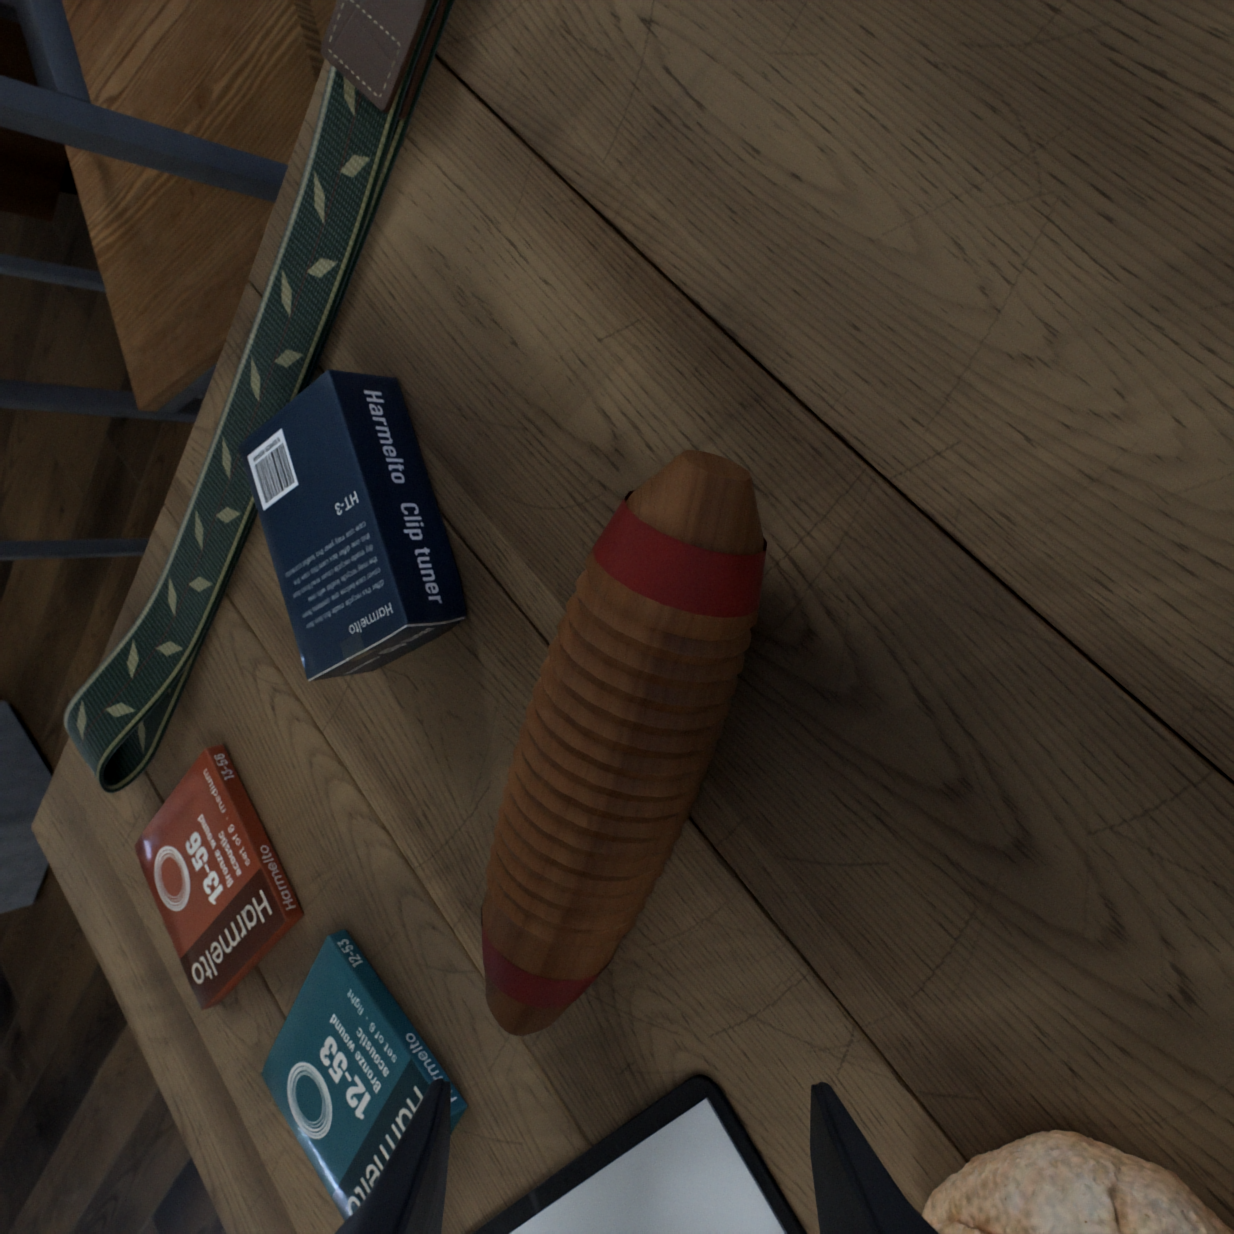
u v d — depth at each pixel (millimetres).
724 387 393
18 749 2551
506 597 474
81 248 2250
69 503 2398
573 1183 475
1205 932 312
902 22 343
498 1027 501
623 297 418
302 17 1029
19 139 1994
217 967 627
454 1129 527
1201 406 301
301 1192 612
